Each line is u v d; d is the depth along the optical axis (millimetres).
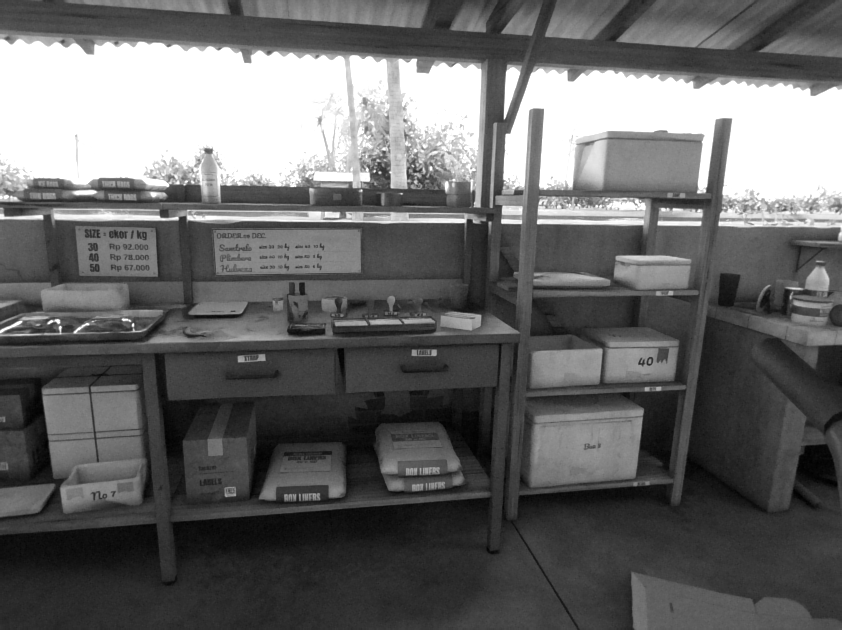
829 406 435
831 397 440
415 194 2298
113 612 1703
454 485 1986
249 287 2264
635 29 2455
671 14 2376
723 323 2545
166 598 1767
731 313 2482
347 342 1728
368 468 2136
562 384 2183
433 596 1798
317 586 1835
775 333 2246
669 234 2575
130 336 1638
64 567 1903
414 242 2376
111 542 2046
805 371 471
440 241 2394
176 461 2163
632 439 2277
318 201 1975
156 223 2183
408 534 2129
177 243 2211
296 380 1751
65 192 1802
